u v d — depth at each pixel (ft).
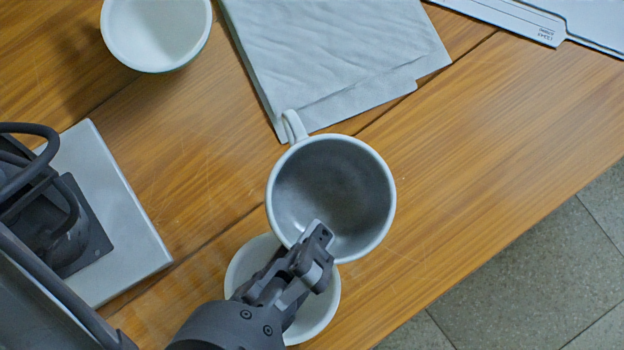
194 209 3.059
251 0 3.092
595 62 3.093
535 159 3.065
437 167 3.065
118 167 3.051
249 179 3.067
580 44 3.099
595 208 5.524
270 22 3.093
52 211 2.533
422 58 3.091
